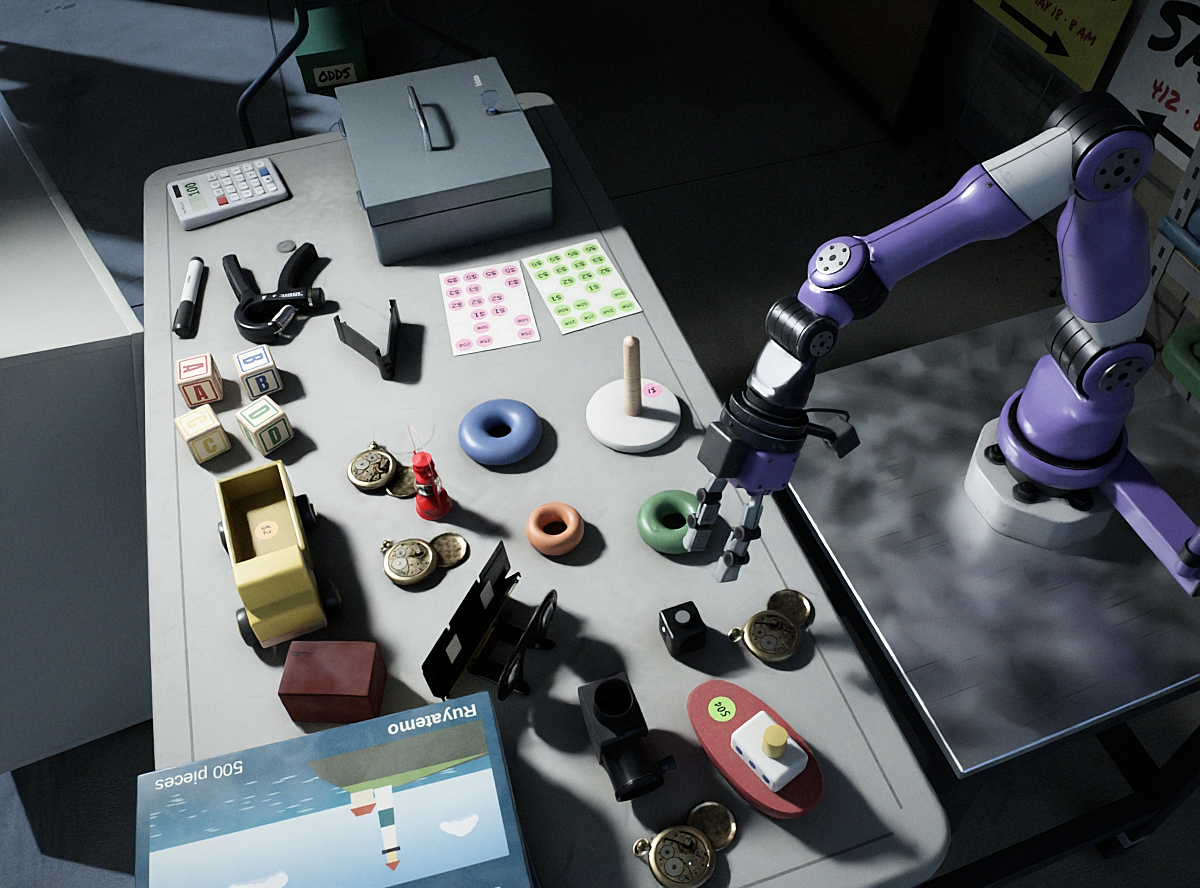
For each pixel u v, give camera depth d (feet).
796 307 2.530
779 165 8.816
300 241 4.346
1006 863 4.193
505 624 3.041
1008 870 4.173
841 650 2.959
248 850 2.322
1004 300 7.564
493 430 3.580
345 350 3.879
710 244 8.109
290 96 9.888
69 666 4.866
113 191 8.909
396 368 3.804
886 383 3.827
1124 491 3.088
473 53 9.041
